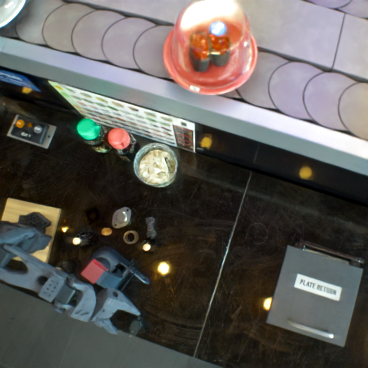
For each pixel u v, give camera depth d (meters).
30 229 0.600
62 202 0.752
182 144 0.728
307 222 0.730
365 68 0.451
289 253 0.711
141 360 1.334
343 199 0.783
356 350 0.669
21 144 0.785
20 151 0.782
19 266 0.723
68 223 0.742
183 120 0.553
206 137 0.642
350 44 0.460
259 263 0.713
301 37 0.464
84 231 0.737
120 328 0.691
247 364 0.670
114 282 0.626
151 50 0.469
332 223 0.728
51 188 0.760
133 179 0.760
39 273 0.497
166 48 0.435
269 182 0.751
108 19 0.482
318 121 0.440
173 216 0.740
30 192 0.759
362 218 0.728
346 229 0.724
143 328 0.679
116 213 0.723
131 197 0.751
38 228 0.709
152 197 0.750
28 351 1.349
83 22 0.482
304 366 0.665
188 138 0.659
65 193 0.757
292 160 0.603
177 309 0.697
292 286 0.696
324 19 0.470
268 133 0.455
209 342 0.681
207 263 0.716
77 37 0.477
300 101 0.447
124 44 0.472
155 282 0.710
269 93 0.451
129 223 0.726
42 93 0.714
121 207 0.747
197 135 0.649
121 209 0.724
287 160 0.613
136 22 0.480
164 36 0.473
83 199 0.753
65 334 1.362
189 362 1.328
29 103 0.808
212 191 0.750
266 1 0.478
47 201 0.754
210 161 0.765
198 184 0.754
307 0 0.483
